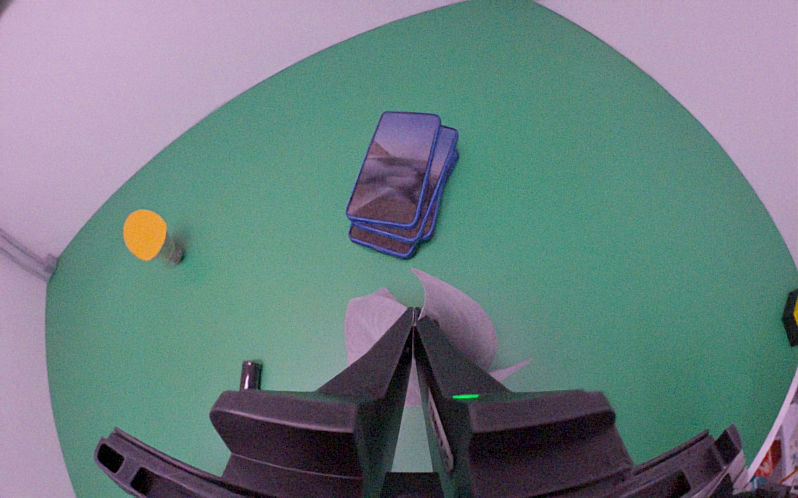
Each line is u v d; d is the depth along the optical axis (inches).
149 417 10.75
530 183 13.98
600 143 14.55
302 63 21.28
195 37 15.25
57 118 11.14
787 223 8.75
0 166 7.98
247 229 14.95
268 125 18.36
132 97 15.15
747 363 7.57
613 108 15.63
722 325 9.03
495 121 15.94
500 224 13.28
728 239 10.75
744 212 11.09
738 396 7.03
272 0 16.37
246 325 12.67
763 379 6.64
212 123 19.84
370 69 19.45
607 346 10.24
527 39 19.56
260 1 15.96
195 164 18.07
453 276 12.56
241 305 13.13
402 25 22.03
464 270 12.60
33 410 7.99
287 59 20.88
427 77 18.28
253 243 14.52
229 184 16.59
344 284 13.00
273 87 20.37
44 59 7.47
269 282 13.48
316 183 15.57
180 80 16.93
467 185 14.35
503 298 11.87
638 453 7.79
